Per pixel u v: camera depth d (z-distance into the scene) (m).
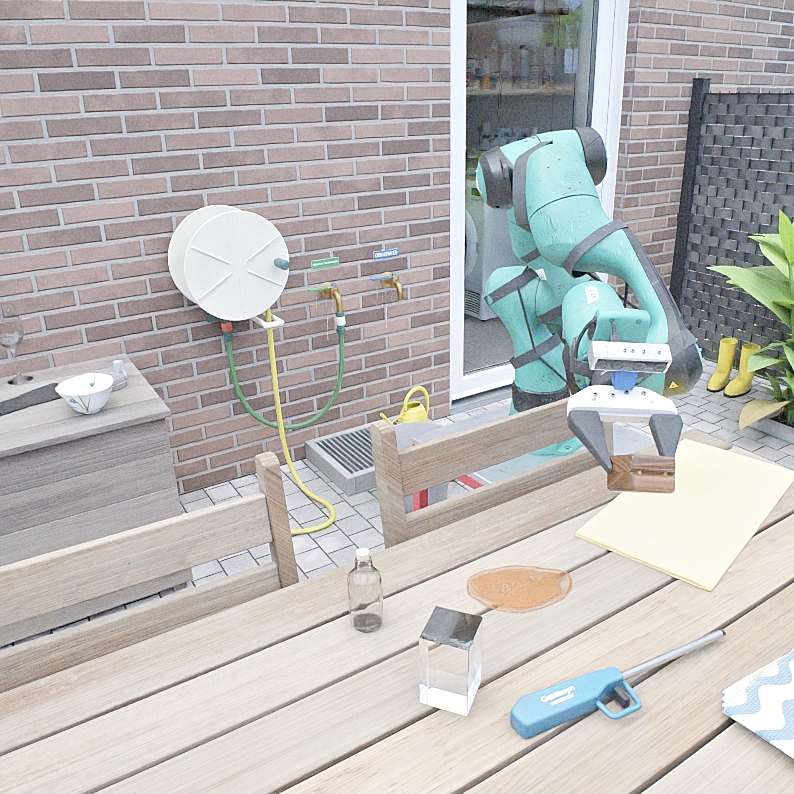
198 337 2.379
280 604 0.849
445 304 2.900
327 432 2.791
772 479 1.080
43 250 2.034
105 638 0.835
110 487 1.799
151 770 0.633
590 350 0.808
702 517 0.990
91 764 0.639
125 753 0.650
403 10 2.387
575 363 0.869
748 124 3.101
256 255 2.170
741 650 0.753
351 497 2.490
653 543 0.936
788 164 2.995
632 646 0.766
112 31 1.943
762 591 0.843
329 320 2.631
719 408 3.106
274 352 2.354
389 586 0.876
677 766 0.623
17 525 1.700
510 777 0.619
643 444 1.534
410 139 2.566
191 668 0.752
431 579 0.898
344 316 2.535
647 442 1.542
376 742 0.669
